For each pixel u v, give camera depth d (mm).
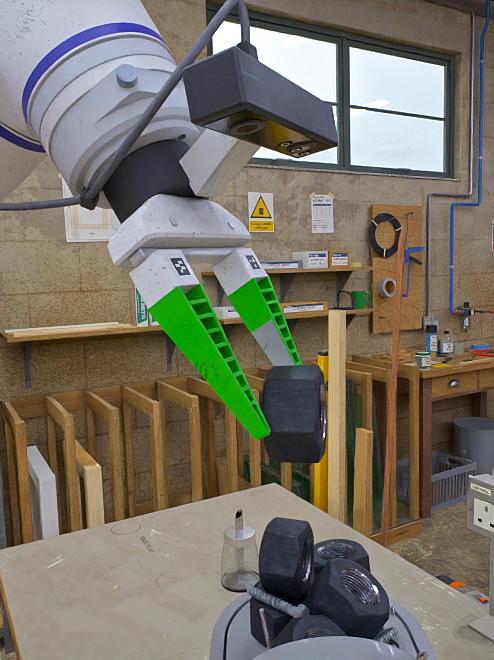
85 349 2604
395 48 3415
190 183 325
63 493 2608
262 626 417
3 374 2442
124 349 2693
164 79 324
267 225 3014
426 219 3577
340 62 3241
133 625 933
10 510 2465
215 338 305
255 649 416
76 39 310
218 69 251
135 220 291
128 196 324
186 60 273
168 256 296
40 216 2462
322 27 3151
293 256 3075
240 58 248
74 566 1127
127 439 2668
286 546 419
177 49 2699
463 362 3264
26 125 359
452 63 3652
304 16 3021
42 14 314
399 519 3193
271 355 361
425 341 3661
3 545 2117
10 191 424
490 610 924
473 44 3621
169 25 2671
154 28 343
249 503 1404
